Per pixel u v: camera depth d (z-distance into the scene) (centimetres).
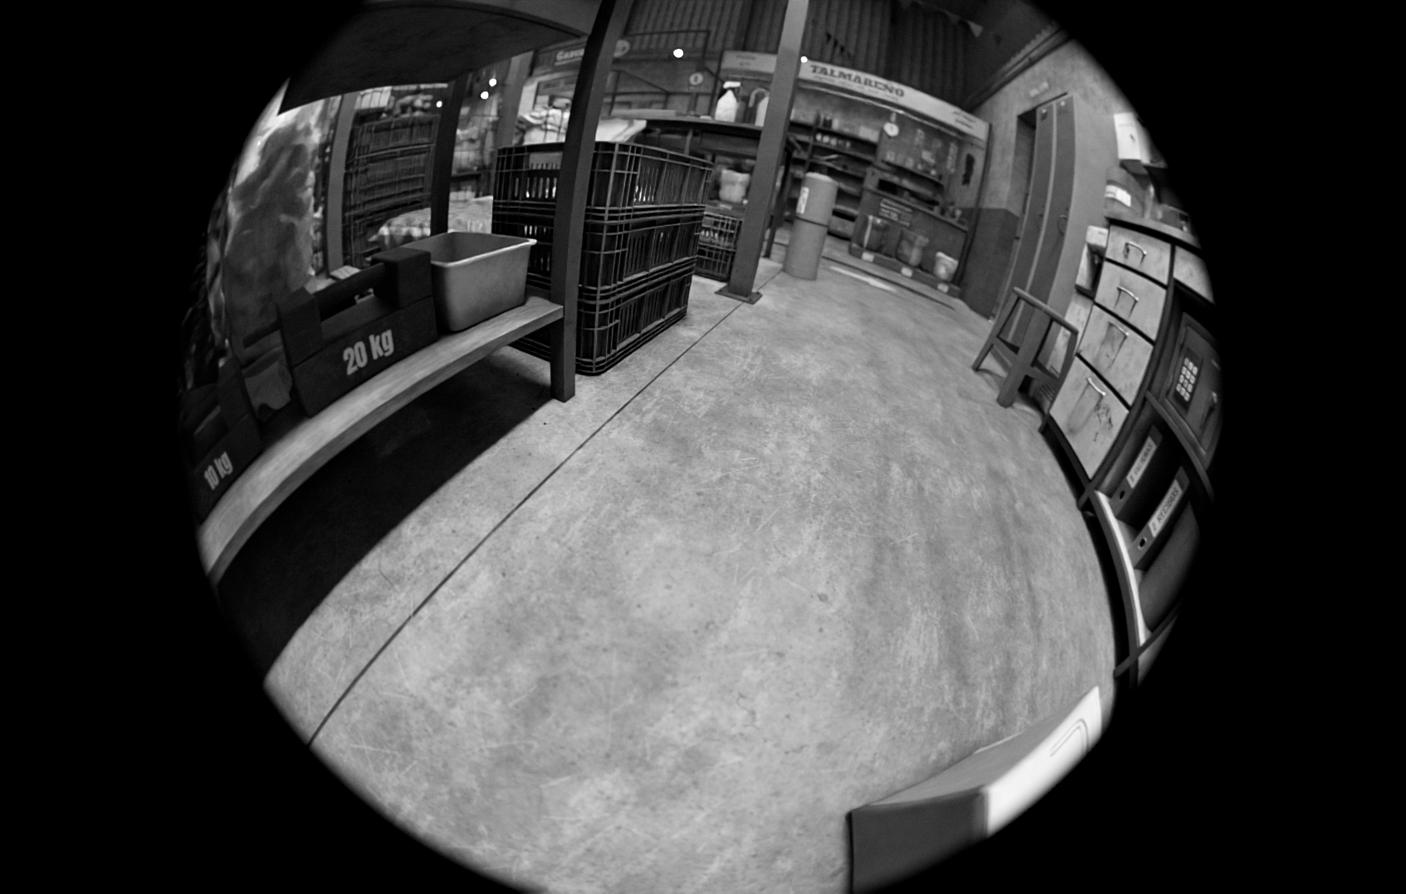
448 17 14.7
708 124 167.6
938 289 343.4
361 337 31.2
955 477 72.1
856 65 403.7
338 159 62.9
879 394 98.8
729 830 16.6
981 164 298.1
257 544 20.2
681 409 76.6
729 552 50.0
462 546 40.9
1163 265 25.8
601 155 56.3
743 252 137.1
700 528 52.8
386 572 32.7
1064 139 74.4
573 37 32.2
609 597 40.9
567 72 554.8
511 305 55.8
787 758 25.2
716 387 86.1
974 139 315.5
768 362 101.7
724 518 55.1
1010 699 25.7
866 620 42.0
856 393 96.5
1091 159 62.5
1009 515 62.6
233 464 12.5
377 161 87.5
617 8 31.8
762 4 377.2
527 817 13.6
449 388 67.7
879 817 12.8
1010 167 216.1
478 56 31.8
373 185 92.8
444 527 42.2
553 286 59.6
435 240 55.9
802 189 182.9
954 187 417.0
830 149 485.3
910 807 11.1
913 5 258.5
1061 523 60.8
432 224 64.3
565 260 56.4
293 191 27.4
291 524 28.5
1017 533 57.7
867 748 25.3
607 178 59.4
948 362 139.7
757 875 9.7
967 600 44.1
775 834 15.7
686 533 51.6
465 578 37.2
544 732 24.2
